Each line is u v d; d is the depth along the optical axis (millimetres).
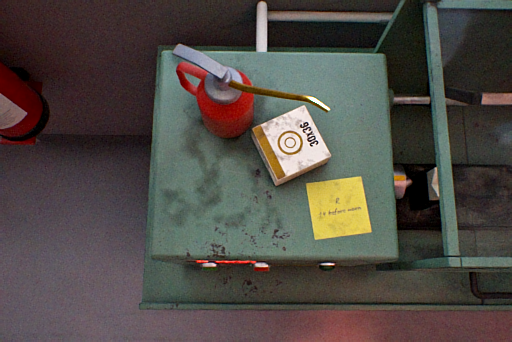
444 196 495
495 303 820
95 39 982
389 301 818
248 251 567
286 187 586
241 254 566
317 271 828
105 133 1627
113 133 1627
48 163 1716
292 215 578
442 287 825
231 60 626
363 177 591
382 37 659
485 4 551
